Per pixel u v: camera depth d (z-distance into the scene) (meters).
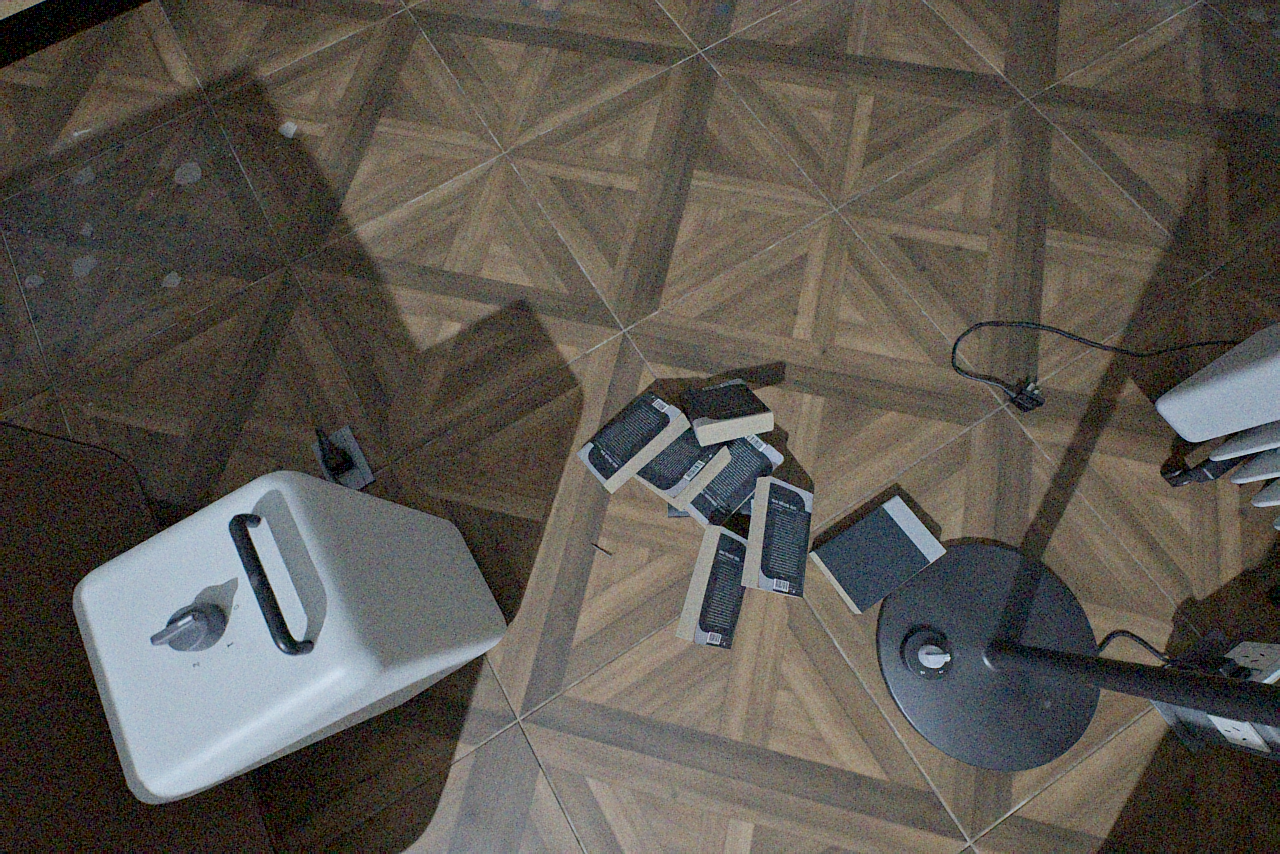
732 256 0.911
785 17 1.042
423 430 0.851
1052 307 0.867
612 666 0.751
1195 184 0.915
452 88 1.027
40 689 0.446
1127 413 0.817
